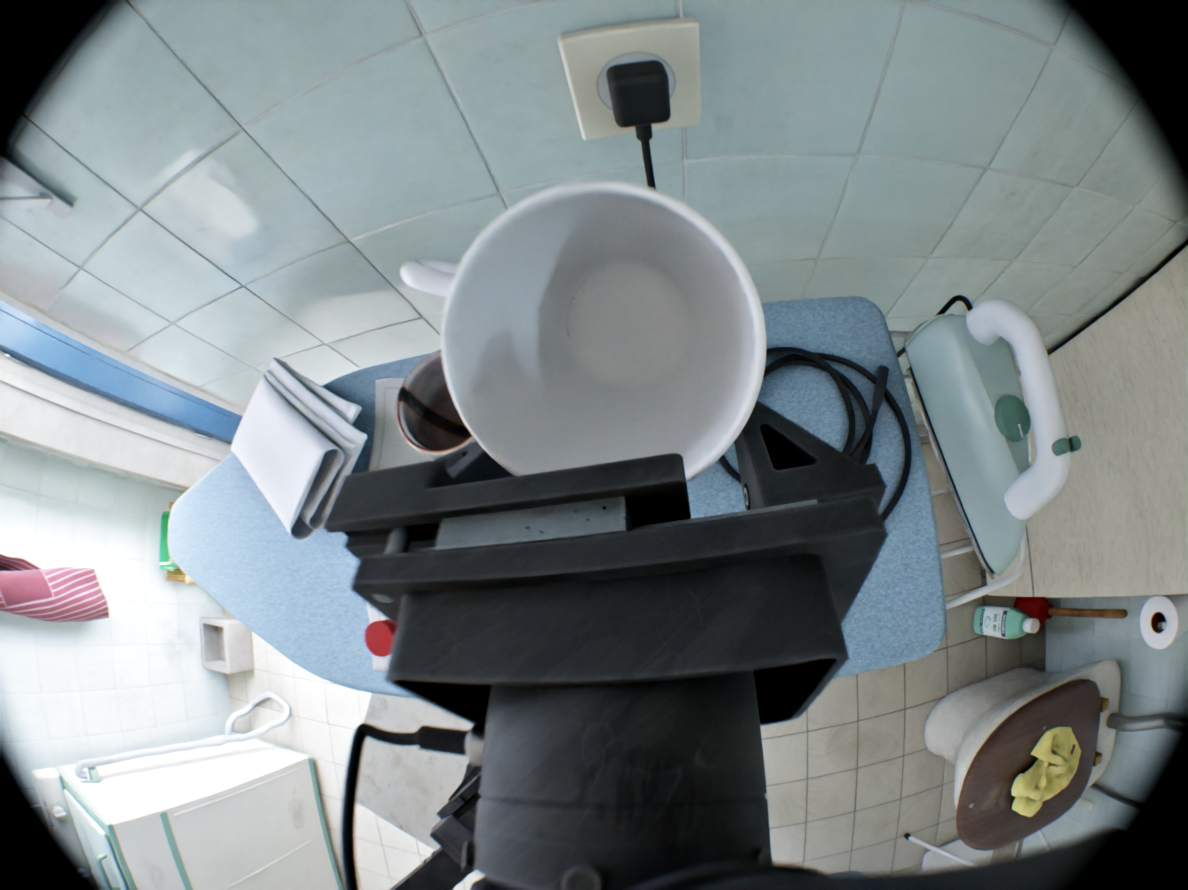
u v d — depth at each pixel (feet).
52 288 0.852
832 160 0.981
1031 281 1.390
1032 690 2.040
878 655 1.038
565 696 0.220
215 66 0.517
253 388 2.011
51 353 2.205
